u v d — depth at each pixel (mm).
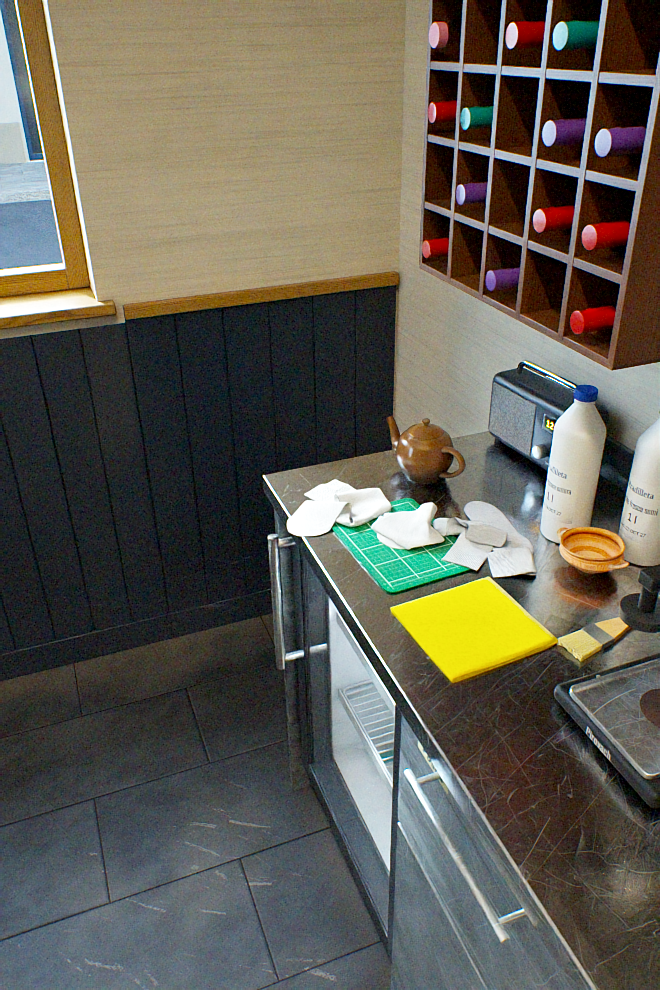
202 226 1991
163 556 2393
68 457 2138
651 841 855
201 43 1801
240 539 2464
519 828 871
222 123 1895
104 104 1789
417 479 1518
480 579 1251
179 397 2171
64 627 2386
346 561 1311
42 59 1821
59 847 1901
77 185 1850
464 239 1337
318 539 1369
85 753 2147
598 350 1050
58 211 1981
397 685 1065
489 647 1114
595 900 798
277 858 1865
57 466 2139
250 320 2140
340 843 1746
